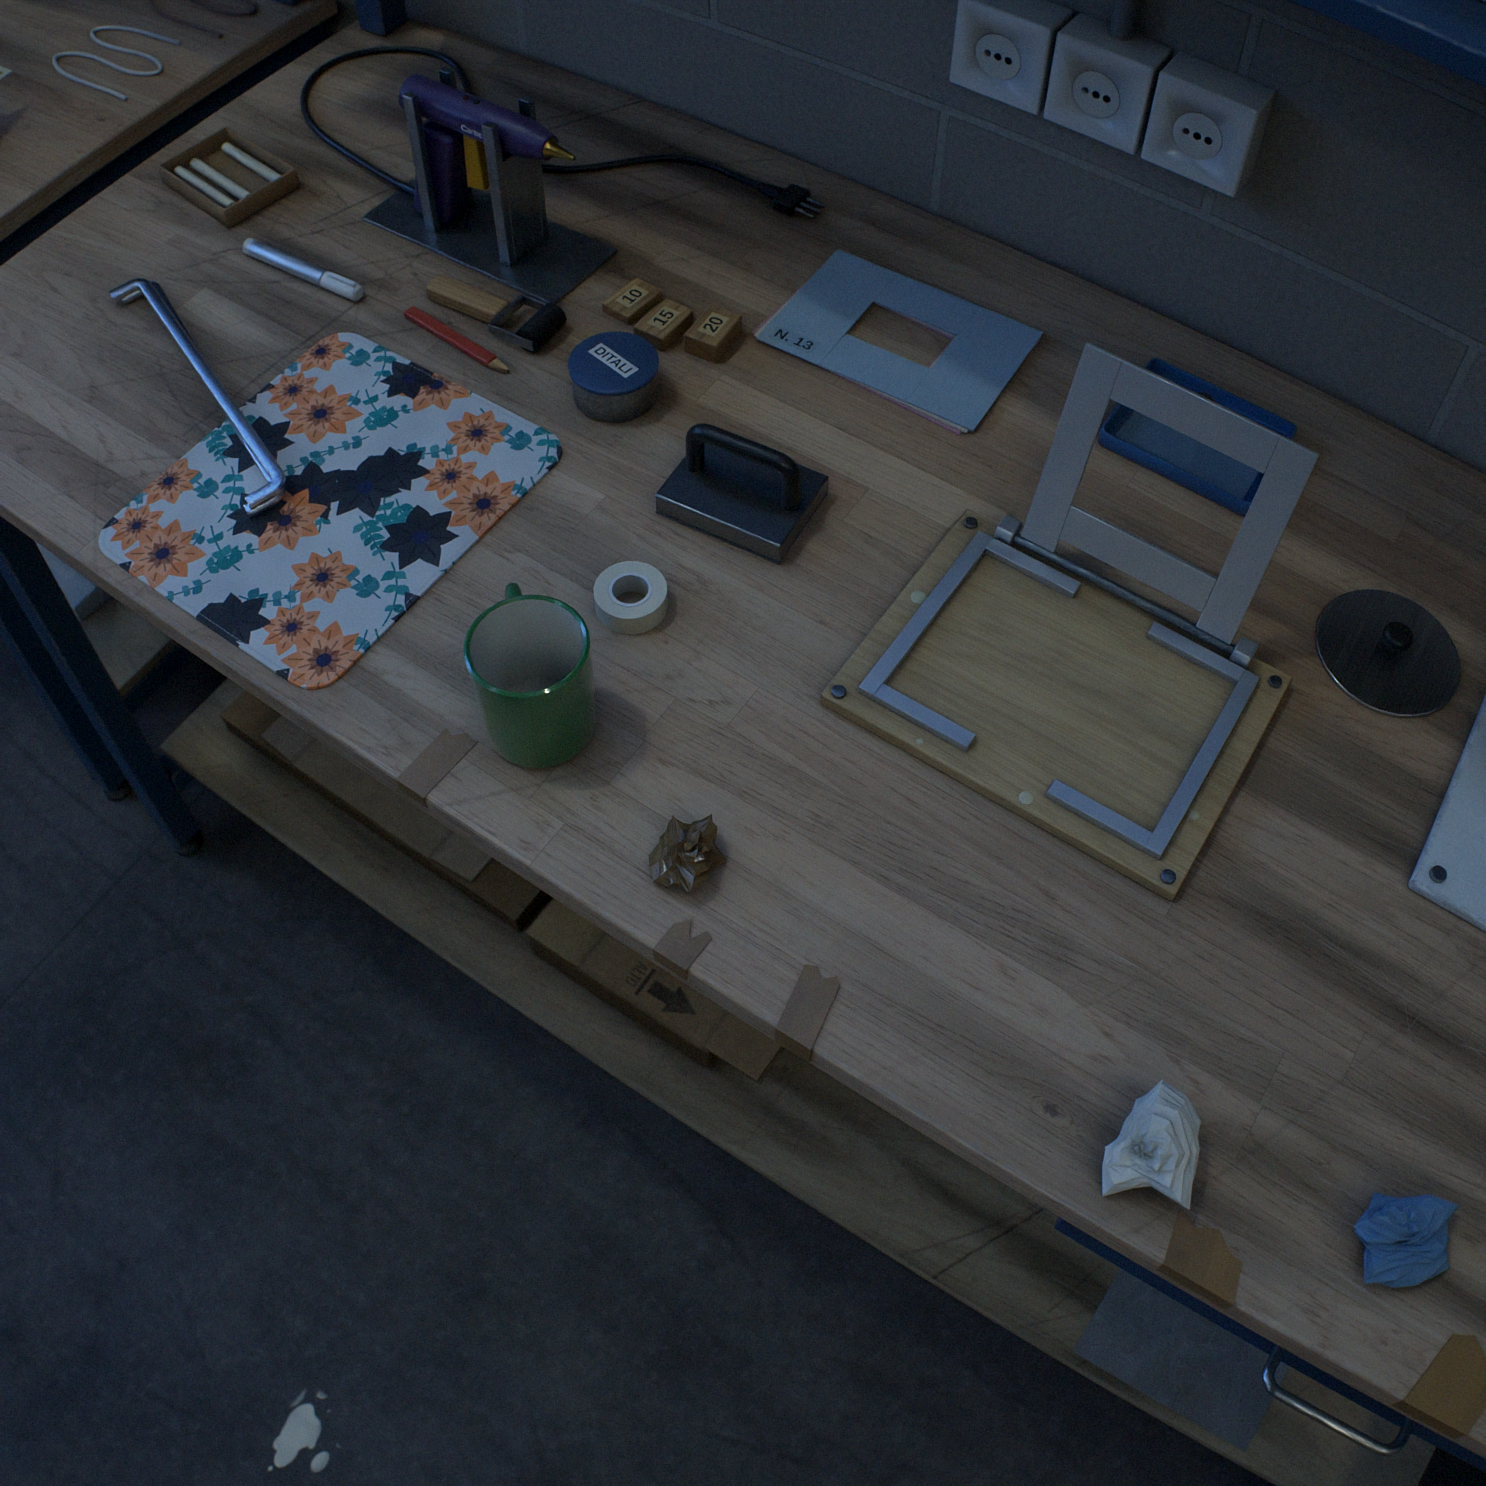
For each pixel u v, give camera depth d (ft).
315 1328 5.204
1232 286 3.900
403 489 3.614
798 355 3.882
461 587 3.451
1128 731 3.190
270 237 4.212
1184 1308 4.714
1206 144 3.463
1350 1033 2.825
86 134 4.579
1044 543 3.414
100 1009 5.917
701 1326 5.249
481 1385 5.106
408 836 5.583
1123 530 3.282
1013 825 3.101
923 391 3.810
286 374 3.854
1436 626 3.400
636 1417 5.052
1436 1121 2.712
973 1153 2.720
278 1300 5.259
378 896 5.599
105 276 4.129
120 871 6.293
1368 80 3.198
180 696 6.828
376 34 4.881
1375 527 3.595
